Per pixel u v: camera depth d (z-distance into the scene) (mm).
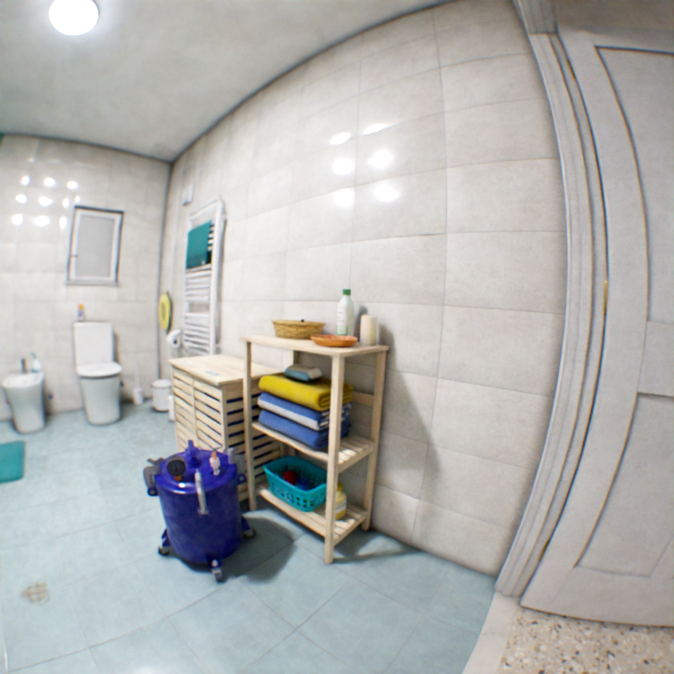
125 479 1266
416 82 889
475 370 883
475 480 890
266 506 1275
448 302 925
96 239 2036
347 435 1131
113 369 1856
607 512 540
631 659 252
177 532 786
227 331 1758
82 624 411
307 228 1290
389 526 1112
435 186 911
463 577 850
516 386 804
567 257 670
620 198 485
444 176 887
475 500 888
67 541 716
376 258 1081
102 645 378
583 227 585
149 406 2290
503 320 819
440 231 919
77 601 484
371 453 1109
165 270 2455
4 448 1074
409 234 990
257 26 934
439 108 855
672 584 322
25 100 793
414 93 903
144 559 795
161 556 837
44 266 1650
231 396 1152
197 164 2031
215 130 1855
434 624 657
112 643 403
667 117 320
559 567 599
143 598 622
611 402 548
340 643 601
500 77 693
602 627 434
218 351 1846
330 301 1234
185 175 2184
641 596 389
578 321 630
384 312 1077
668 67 240
